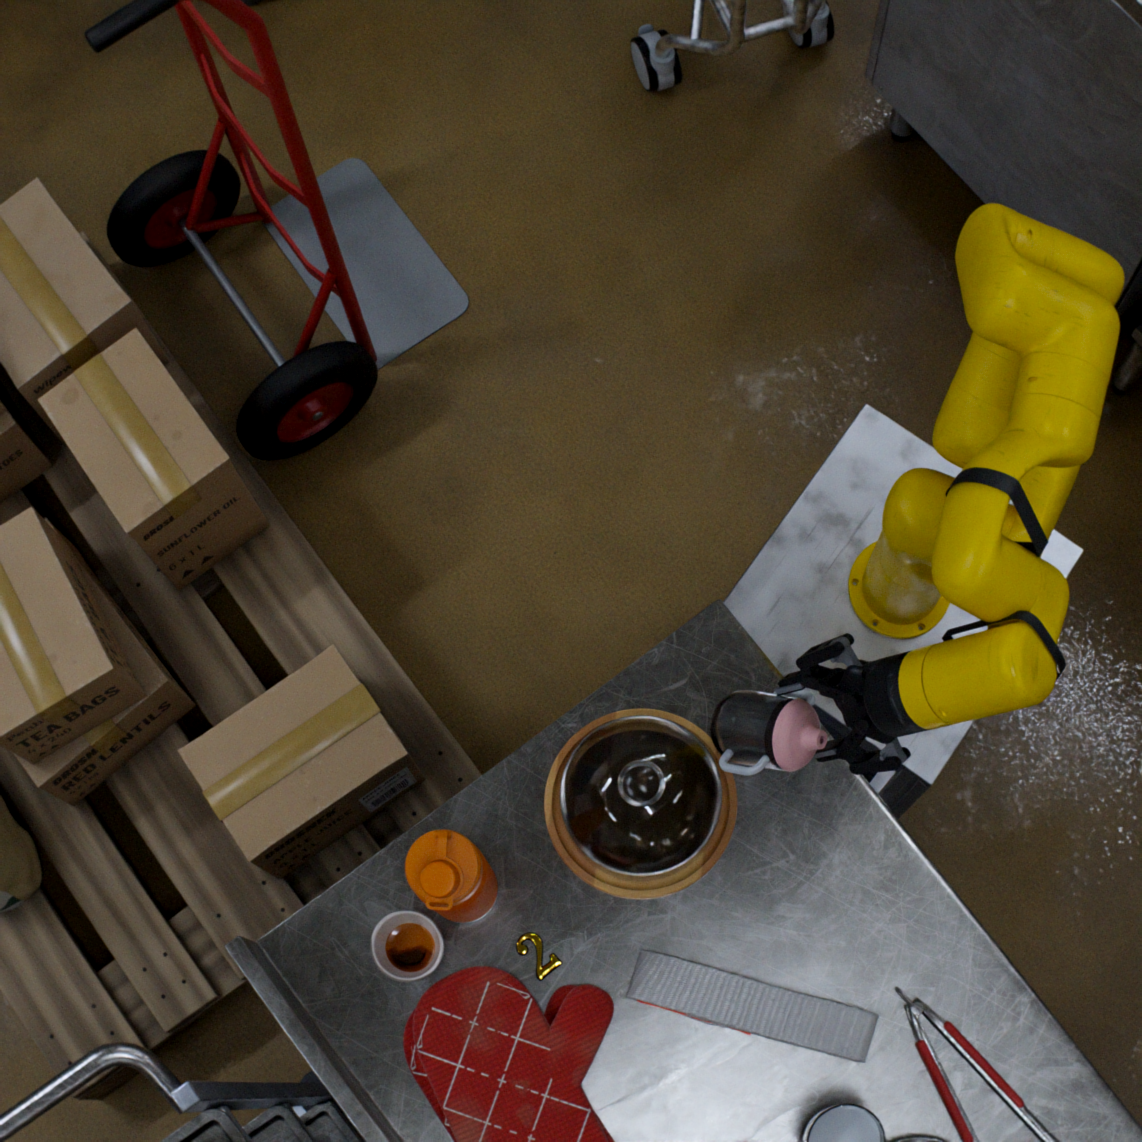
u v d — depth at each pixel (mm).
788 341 2918
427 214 3014
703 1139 1717
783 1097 1726
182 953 2518
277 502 2718
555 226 2997
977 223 1638
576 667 2770
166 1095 1669
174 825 2575
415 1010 1730
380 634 2799
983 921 2626
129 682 2370
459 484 2867
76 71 3142
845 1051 1701
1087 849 2650
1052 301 1537
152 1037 2504
